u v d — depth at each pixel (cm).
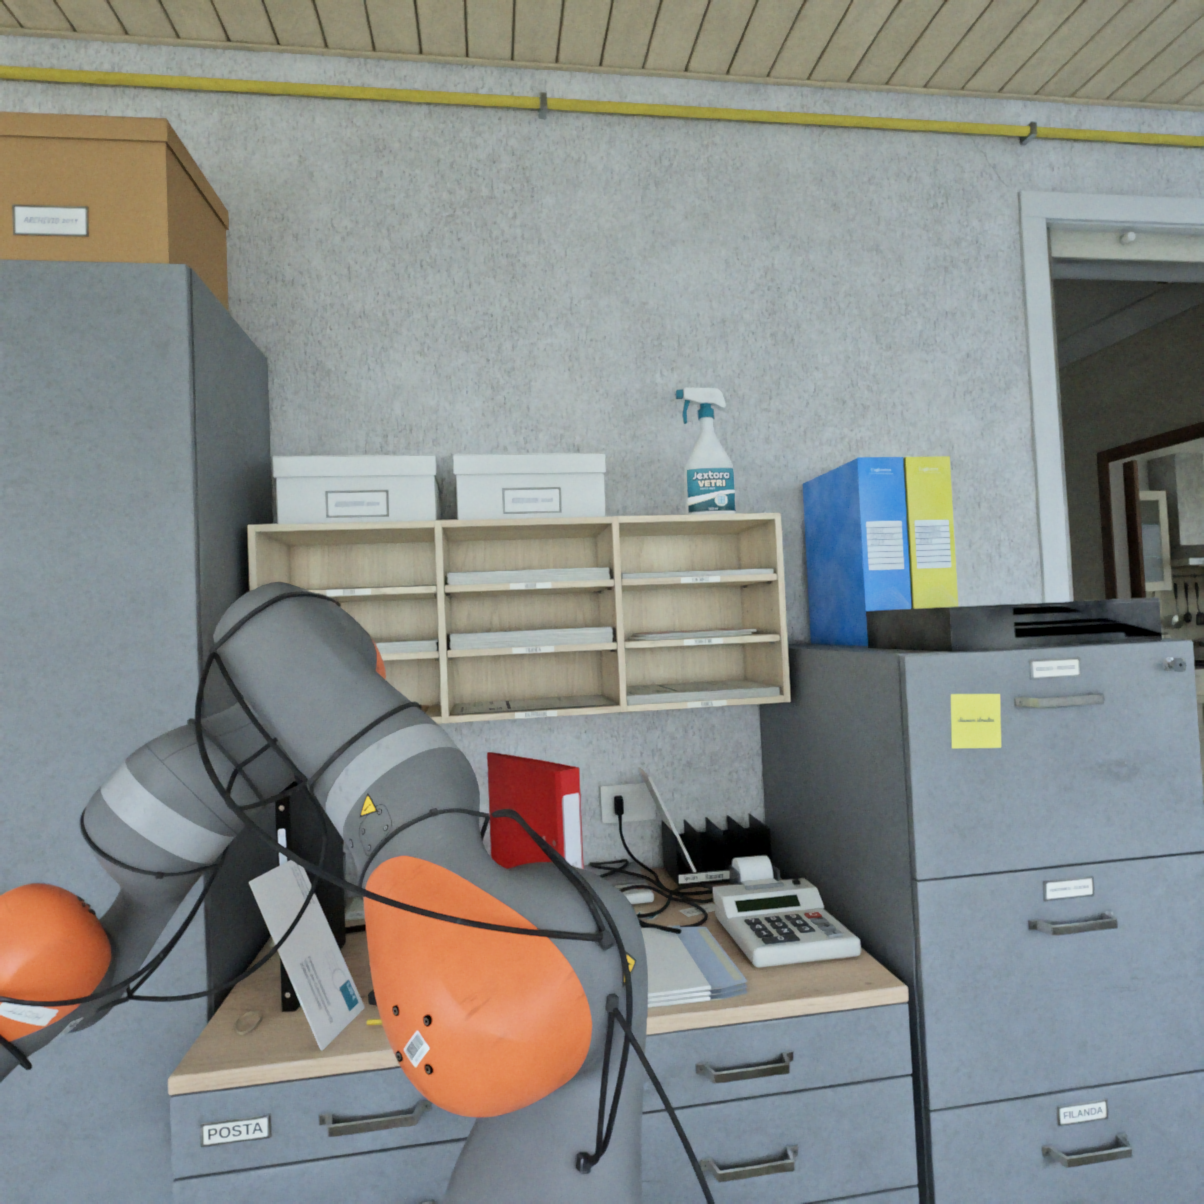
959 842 110.2
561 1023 57.3
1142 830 114.6
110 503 113.6
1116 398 395.9
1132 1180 112.4
